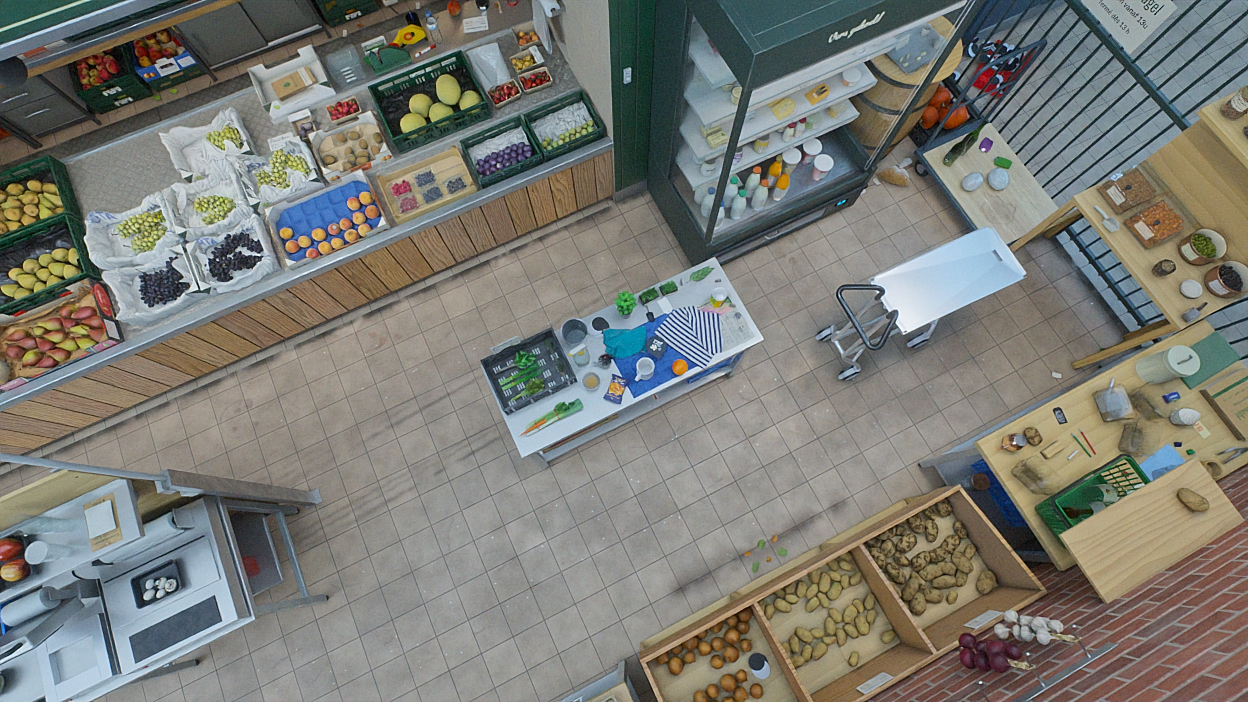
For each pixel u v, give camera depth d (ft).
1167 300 10.613
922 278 10.366
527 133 11.859
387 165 11.891
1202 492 8.320
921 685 8.336
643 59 10.309
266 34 15.025
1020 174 13.547
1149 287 10.685
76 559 7.682
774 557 11.901
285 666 11.373
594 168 12.670
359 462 12.464
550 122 12.225
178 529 9.044
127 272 11.025
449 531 12.064
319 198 11.722
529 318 13.360
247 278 11.162
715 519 12.113
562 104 12.120
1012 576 9.561
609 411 10.079
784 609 9.838
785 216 12.712
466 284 13.600
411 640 11.494
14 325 10.977
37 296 10.855
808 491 12.264
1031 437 9.956
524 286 13.581
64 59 13.177
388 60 12.032
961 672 8.126
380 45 12.321
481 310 13.419
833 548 10.046
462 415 12.739
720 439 12.574
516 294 13.526
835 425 12.650
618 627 11.546
